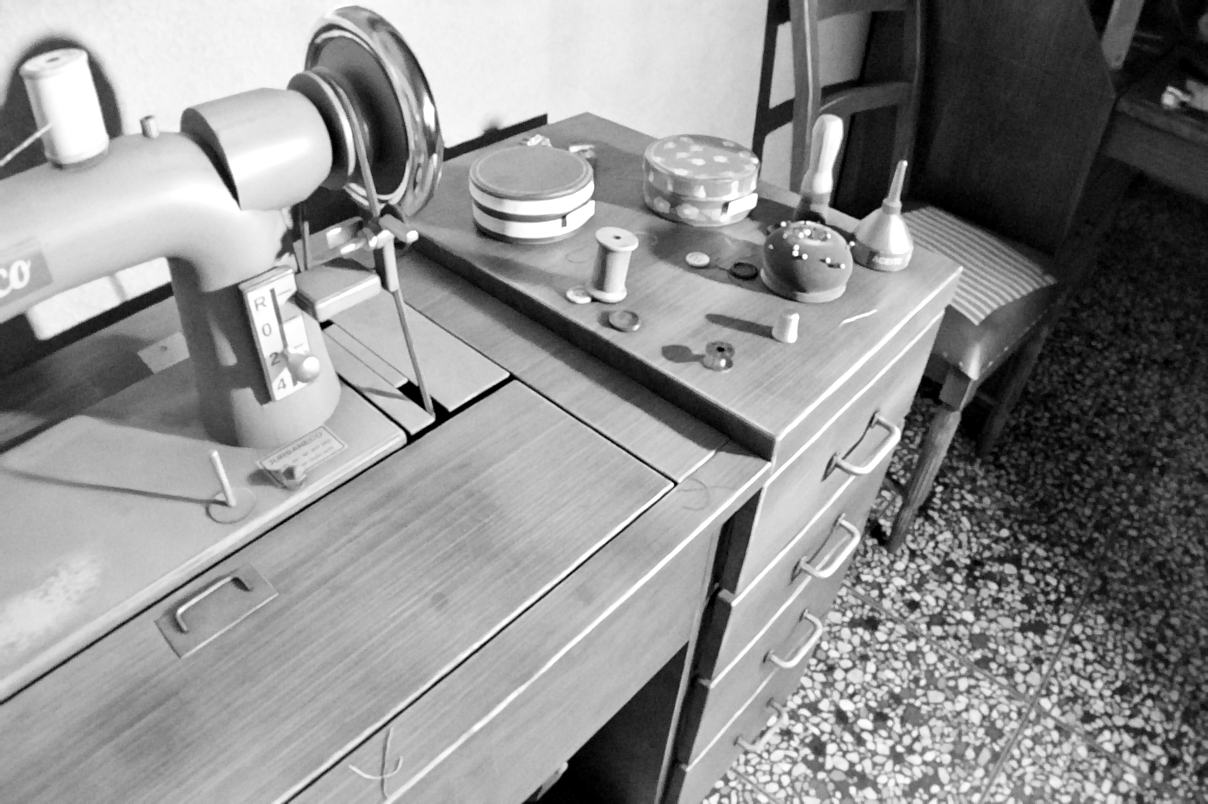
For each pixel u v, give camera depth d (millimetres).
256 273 422
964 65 1350
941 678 1237
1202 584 1396
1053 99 1272
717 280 630
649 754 811
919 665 1255
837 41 1373
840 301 620
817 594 874
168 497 445
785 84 1307
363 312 598
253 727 352
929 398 1777
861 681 1230
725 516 488
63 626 372
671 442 518
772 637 797
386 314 598
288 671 376
